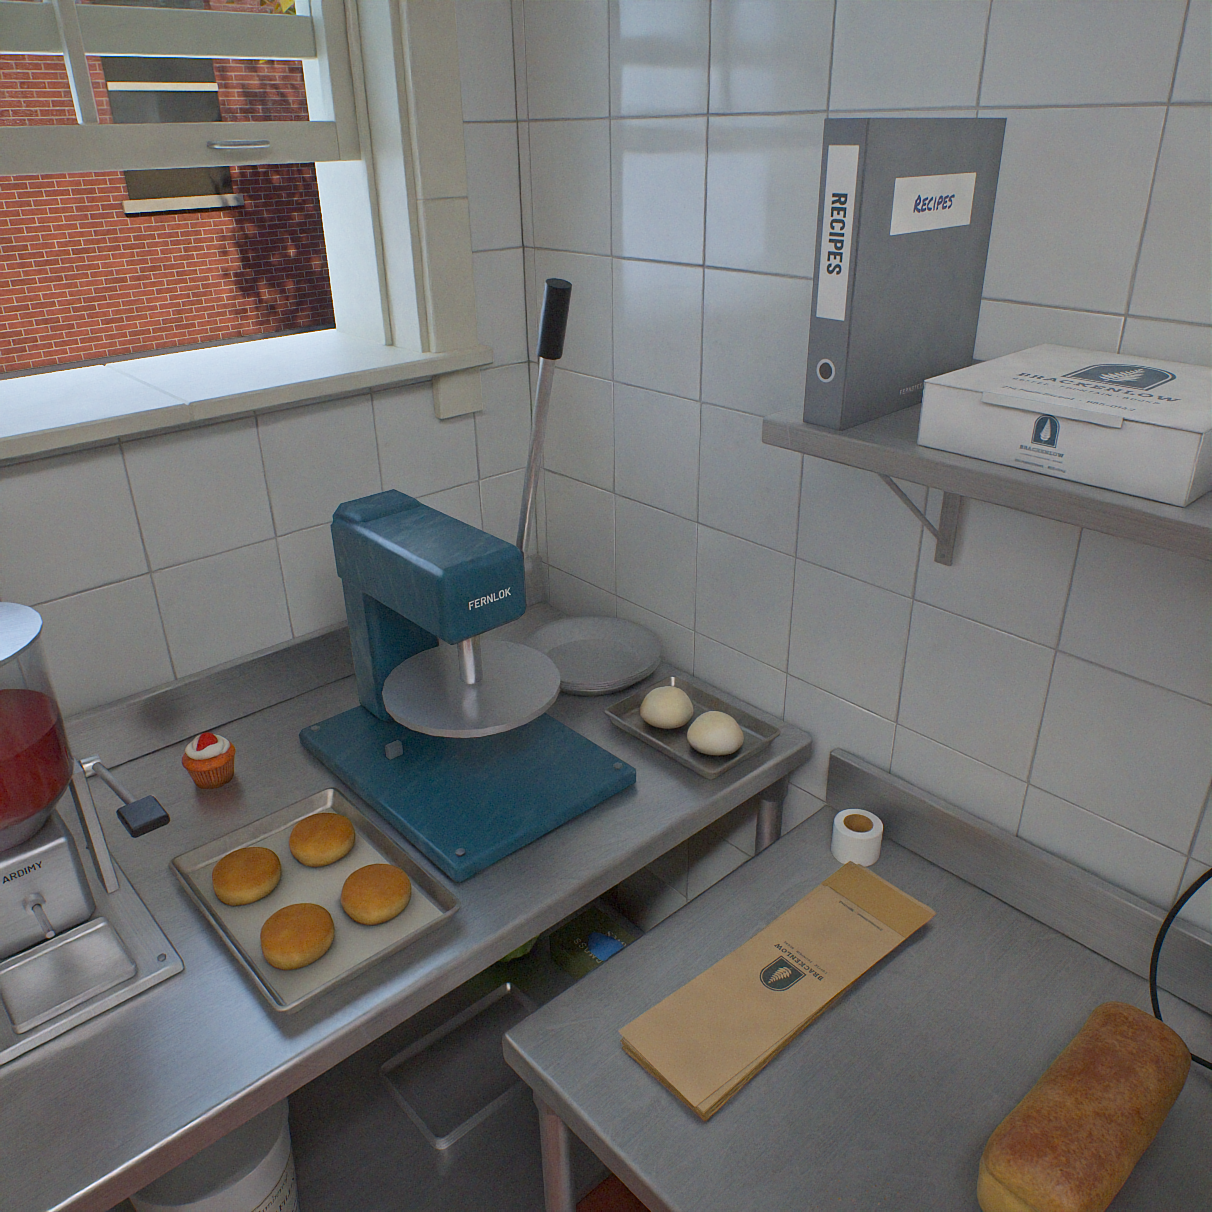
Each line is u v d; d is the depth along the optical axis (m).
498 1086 1.688
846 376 0.982
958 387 0.906
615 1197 1.784
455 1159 1.591
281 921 1.129
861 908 1.314
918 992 1.200
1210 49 0.904
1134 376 0.933
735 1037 1.130
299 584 1.649
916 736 1.414
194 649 1.558
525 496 1.295
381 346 1.723
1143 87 0.955
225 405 1.418
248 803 1.402
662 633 1.775
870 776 1.447
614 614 1.865
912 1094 1.072
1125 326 1.036
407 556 1.279
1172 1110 1.047
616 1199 1.781
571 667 1.712
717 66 1.317
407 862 1.256
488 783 1.387
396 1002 1.084
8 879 1.078
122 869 1.278
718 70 1.318
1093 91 0.989
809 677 1.536
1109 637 1.153
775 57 1.248
